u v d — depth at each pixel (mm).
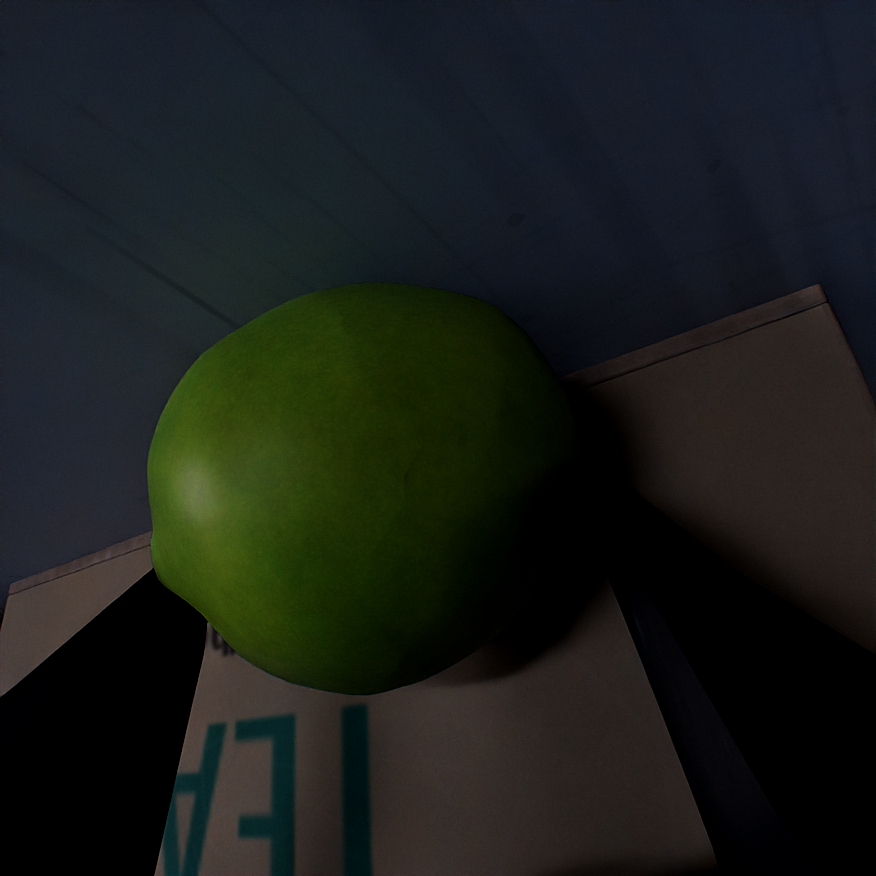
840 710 50
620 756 108
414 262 117
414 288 102
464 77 88
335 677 92
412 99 90
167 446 89
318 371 85
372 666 91
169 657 108
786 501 112
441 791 121
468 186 104
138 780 96
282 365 86
